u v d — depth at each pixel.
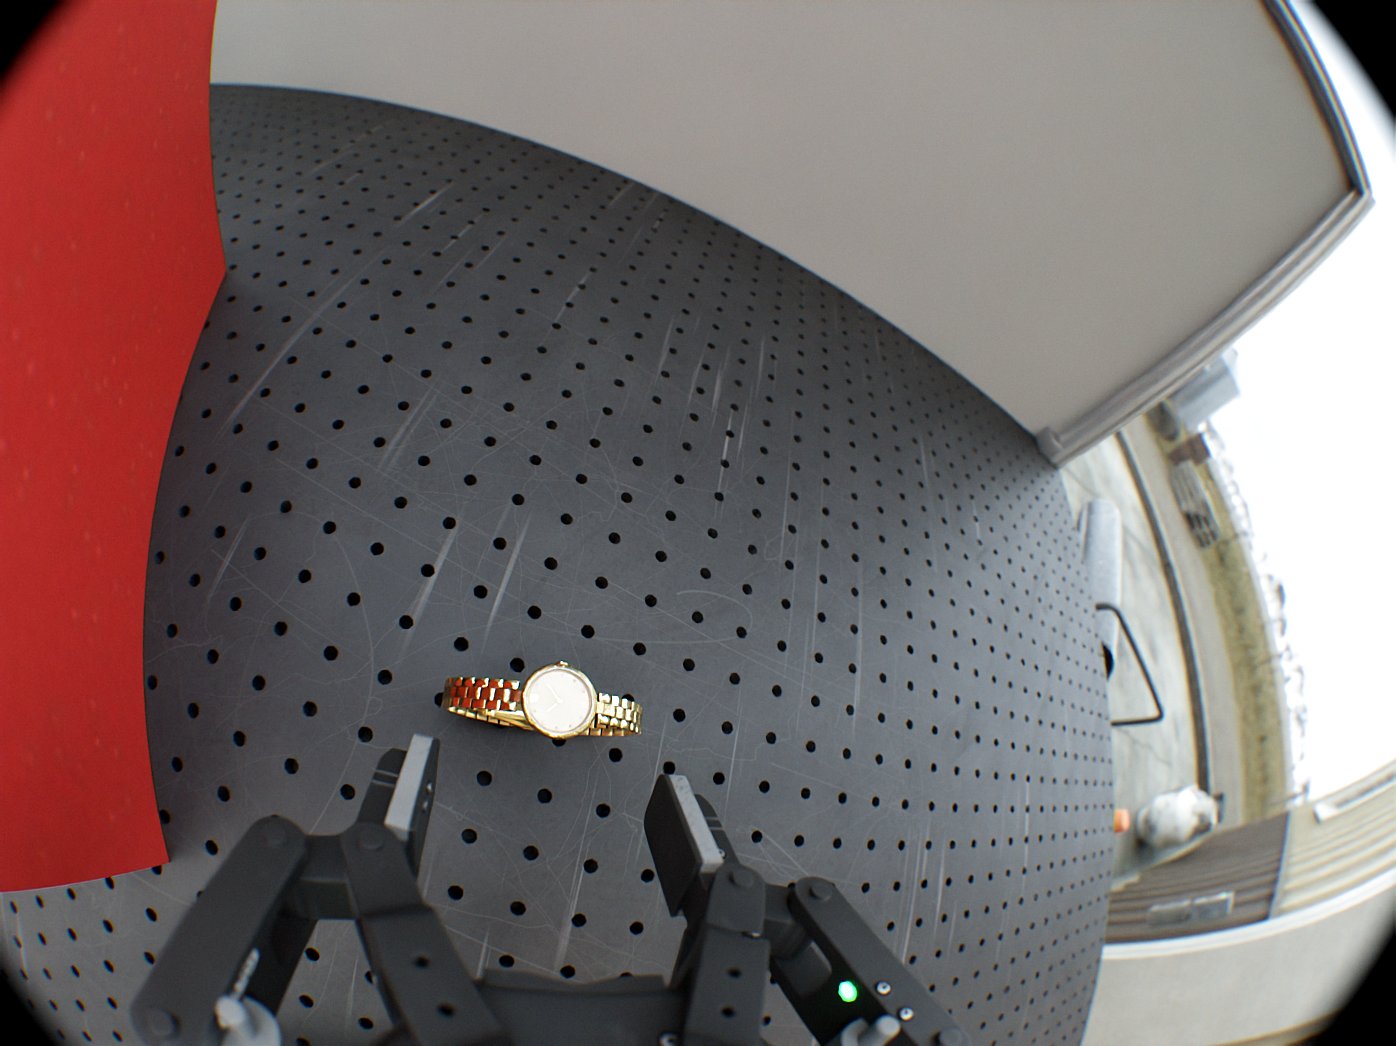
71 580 0.078
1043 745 0.327
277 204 0.241
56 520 0.071
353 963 0.113
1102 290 0.393
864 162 0.374
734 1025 0.051
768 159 0.393
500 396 0.256
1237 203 0.221
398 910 0.056
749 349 0.368
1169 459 6.777
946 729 0.287
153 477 0.144
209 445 0.171
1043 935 0.242
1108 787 0.352
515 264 0.307
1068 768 0.331
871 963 0.072
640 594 0.241
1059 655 0.391
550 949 0.150
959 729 0.292
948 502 0.399
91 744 0.071
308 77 0.303
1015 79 0.255
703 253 0.412
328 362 0.218
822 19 0.265
